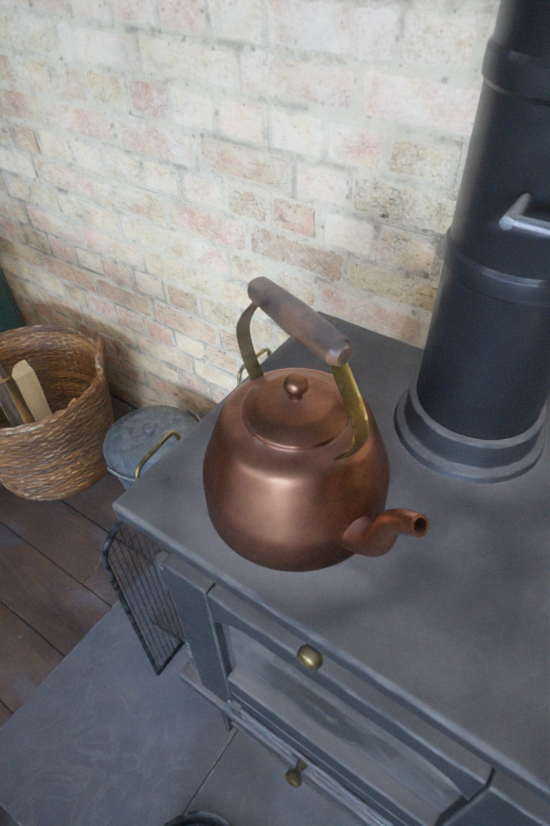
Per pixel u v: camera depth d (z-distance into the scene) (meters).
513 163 0.373
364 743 0.605
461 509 0.542
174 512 0.547
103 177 1.269
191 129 1.042
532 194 0.377
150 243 1.316
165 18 0.931
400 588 0.486
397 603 0.476
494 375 0.486
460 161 0.798
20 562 1.502
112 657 1.306
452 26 0.699
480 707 0.417
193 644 0.730
